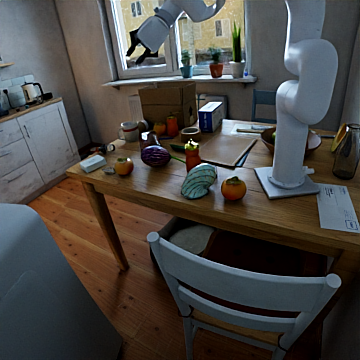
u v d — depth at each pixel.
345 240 0.490
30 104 2.105
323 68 0.434
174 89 1.121
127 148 1.106
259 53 1.636
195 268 0.385
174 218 1.572
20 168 1.949
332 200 0.618
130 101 2.384
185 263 0.395
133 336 1.001
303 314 0.381
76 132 2.977
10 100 2.108
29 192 2.070
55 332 0.542
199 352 0.915
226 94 1.952
